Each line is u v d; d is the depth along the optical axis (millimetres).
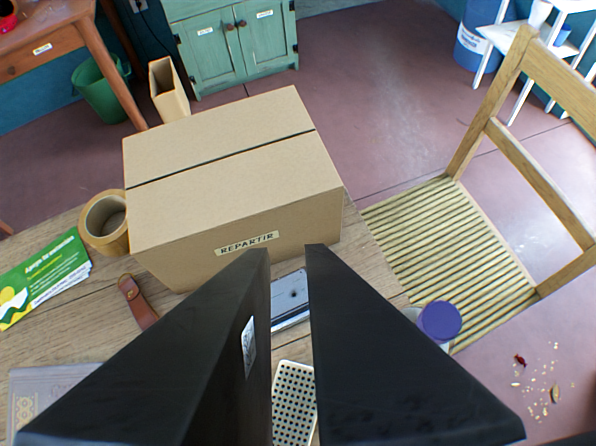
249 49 1625
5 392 455
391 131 1595
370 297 66
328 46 1942
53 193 1584
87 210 555
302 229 471
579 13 1226
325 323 55
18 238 598
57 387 414
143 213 415
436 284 785
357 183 1469
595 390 980
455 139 1548
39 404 403
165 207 417
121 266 554
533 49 563
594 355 1038
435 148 1530
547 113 1597
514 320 1140
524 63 598
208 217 405
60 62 1691
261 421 76
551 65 542
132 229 405
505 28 1361
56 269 556
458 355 1106
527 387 1023
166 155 457
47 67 1678
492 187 1411
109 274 548
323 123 1647
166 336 54
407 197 903
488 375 1062
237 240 440
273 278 526
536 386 1021
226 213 406
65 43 1087
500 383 1044
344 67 1839
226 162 442
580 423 937
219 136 465
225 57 1624
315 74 1826
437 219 864
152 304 518
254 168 434
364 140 1579
